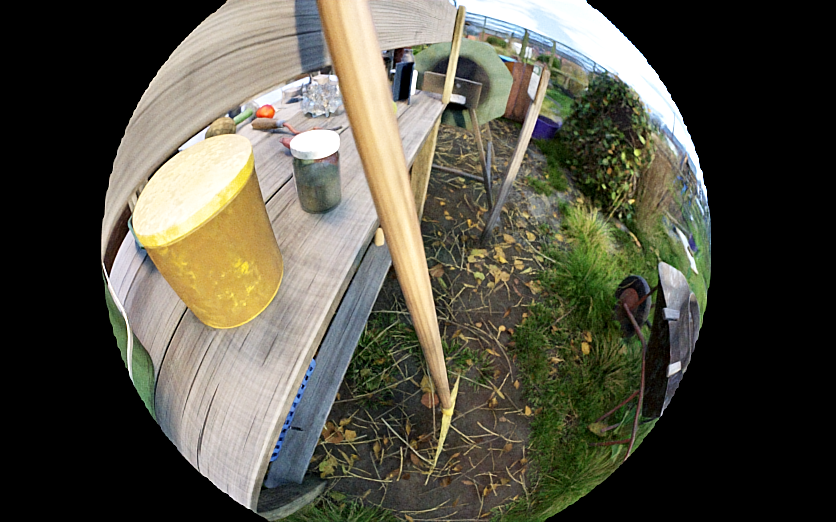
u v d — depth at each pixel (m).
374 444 0.781
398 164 0.139
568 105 5.376
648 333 1.148
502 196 1.254
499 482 0.673
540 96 0.841
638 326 0.935
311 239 0.357
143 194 0.155
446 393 0.439
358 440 0.798
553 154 2.554
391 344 1.093
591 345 1.125
